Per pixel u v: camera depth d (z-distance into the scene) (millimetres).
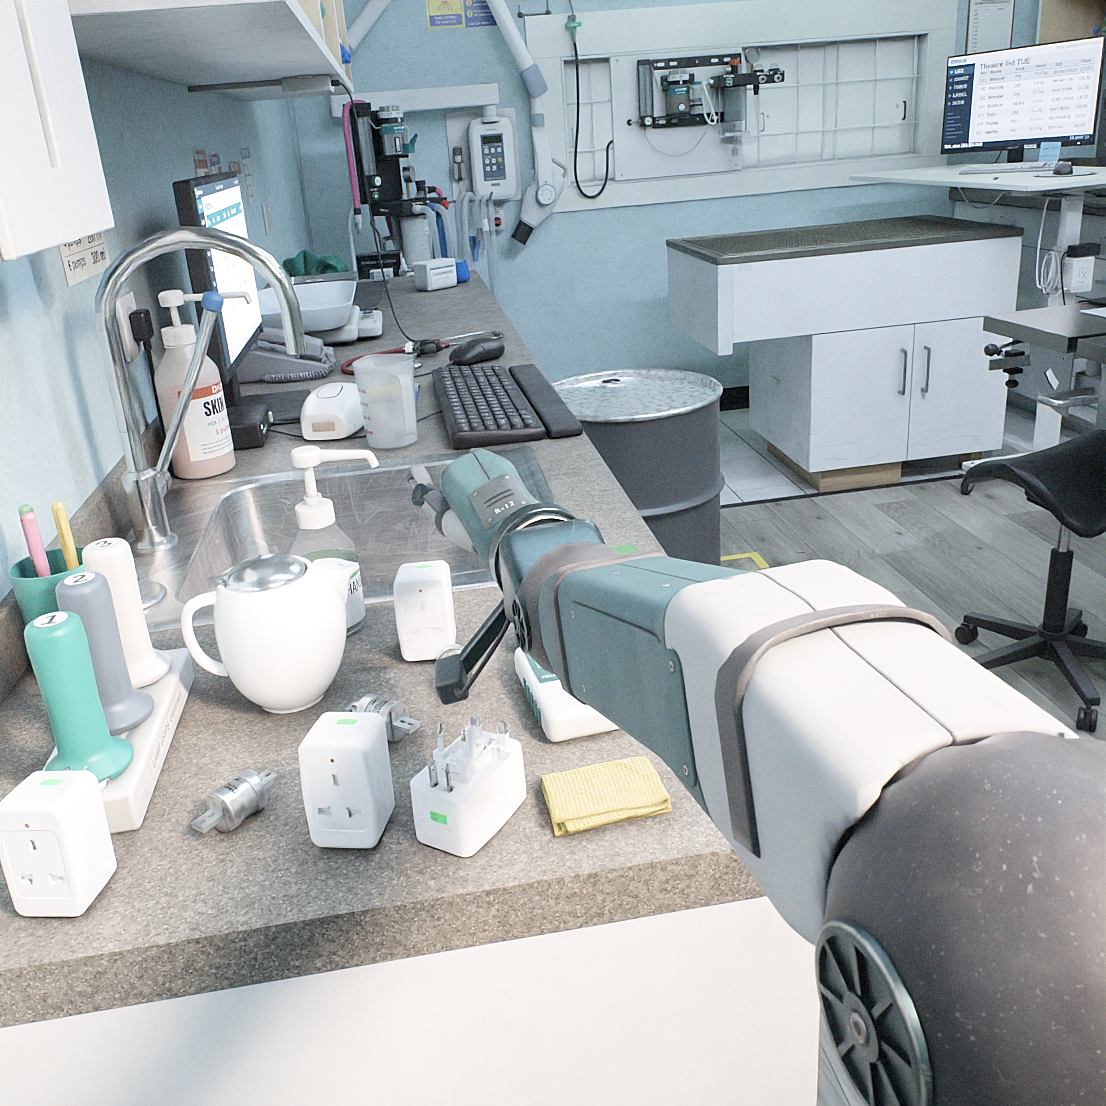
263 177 3170
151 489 1155
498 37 4313
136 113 1647
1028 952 187
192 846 672
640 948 647
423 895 612
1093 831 194
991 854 198
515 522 623
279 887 628
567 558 543
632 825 658
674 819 660
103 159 1427
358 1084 651
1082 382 2209
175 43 1292
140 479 1145
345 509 1411
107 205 981
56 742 690
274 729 799
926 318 3626
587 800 667
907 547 3341
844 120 4716
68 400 1170
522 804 687
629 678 389
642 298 4789
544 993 648
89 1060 613
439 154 4437
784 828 267
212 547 1243
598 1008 659
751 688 281
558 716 742
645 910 636
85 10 980
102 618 734
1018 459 2348
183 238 1073
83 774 625
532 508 628
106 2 980
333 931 606
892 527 3507
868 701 262
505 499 664
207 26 1146
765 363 4097
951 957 194
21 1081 611
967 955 192
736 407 5042
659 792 666
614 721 427
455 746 686
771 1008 682
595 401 2486
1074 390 2168
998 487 3783
